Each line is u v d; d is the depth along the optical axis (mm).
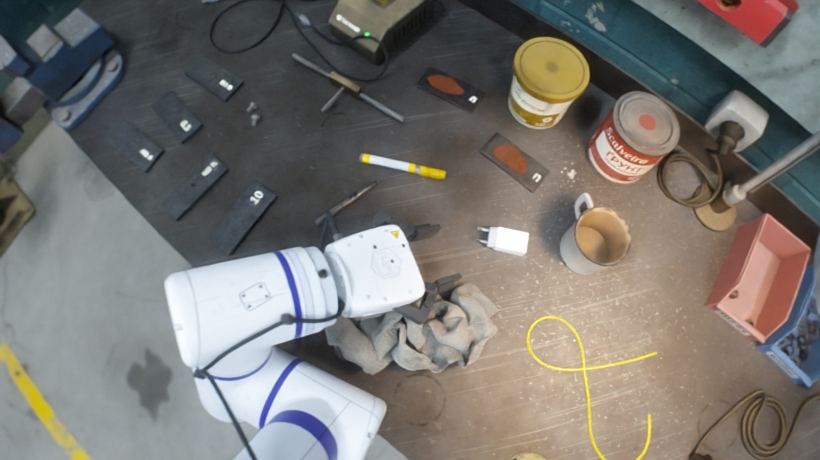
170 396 1452
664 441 590
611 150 636
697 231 680
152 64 774
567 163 711
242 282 422
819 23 377
